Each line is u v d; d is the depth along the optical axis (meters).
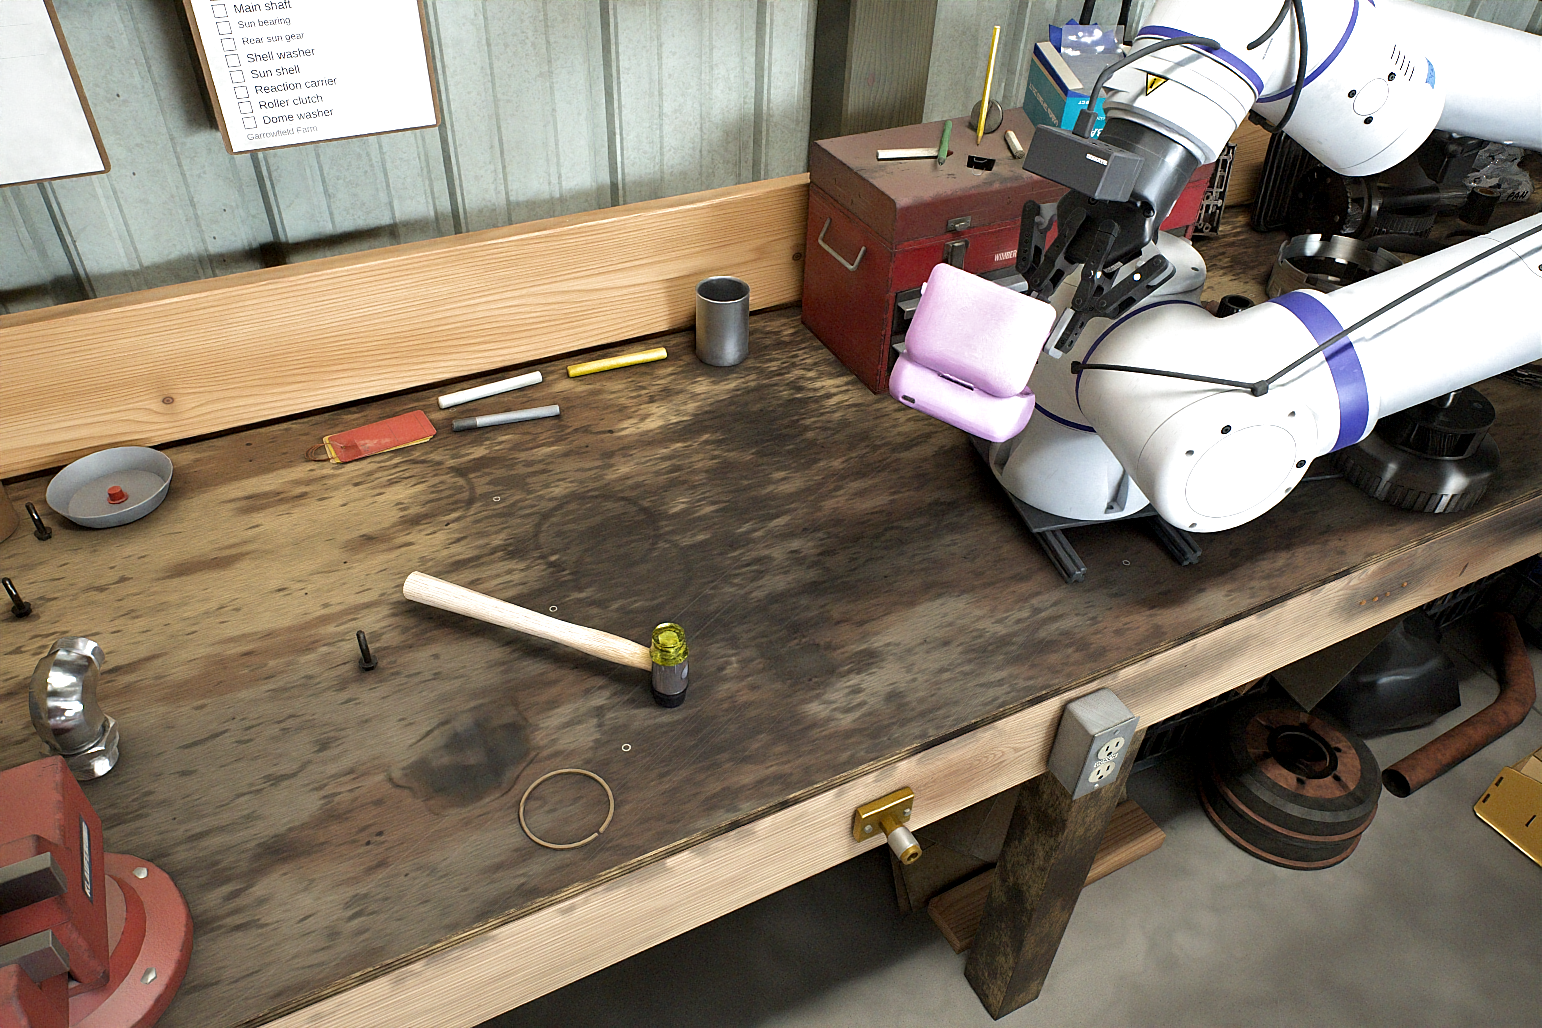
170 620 1.113
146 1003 0.794
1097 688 1.121
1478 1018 1.775
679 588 1.171
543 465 1.329
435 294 1.373
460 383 1.460
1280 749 2.092
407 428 1.371
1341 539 1.267
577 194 1.531
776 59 1.548
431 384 1.492
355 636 1.103
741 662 1.092
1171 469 0.974
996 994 1.713
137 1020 0.786
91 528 1.216
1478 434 1.277
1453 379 1.009
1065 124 1.386
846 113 1.537
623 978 1.783
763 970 1.801
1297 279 1.631
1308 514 1.301
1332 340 0.942
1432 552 1.315
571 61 1.418
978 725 1.048
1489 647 2.422
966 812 1.886
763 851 1.006
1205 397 0.964
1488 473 1.291
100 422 1.277
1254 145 1.904
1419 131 0.847
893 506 1.289
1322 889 1.947
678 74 1.495
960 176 1.356
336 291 1.313
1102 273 0.843
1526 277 0.984
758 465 1.342
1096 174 0.745
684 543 1.227
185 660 1.072
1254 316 1.019
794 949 1.831
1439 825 2.059
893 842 1.025
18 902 0.679
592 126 1.493
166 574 1.164
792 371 1.508
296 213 1.373
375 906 0.879
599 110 1.494
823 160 1.421
